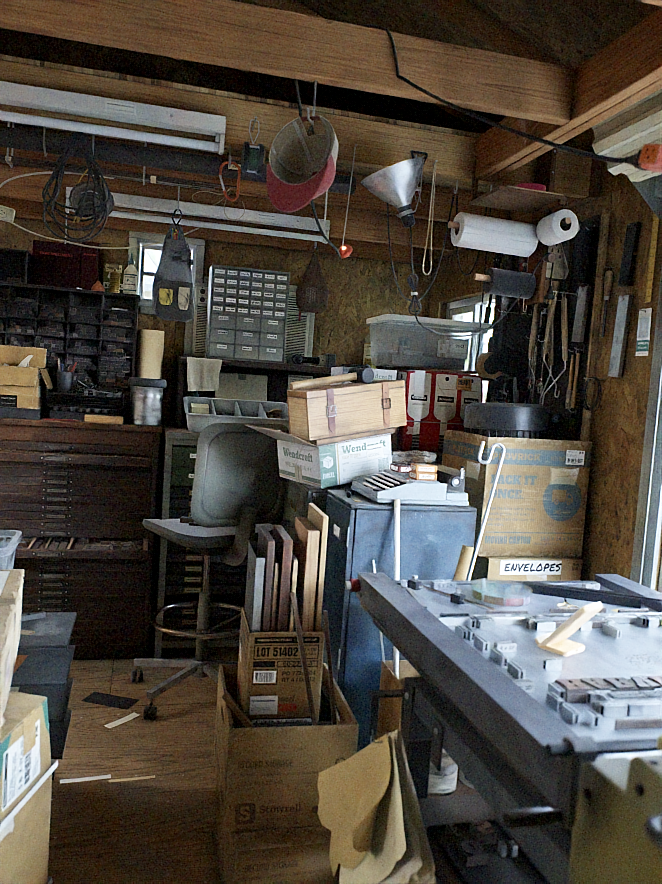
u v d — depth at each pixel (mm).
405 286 4237
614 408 2544
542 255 2554
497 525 2526
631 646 1534
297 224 3605
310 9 3026
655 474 2291
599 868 775
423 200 3171
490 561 2502
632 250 2457
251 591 1993
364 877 1358
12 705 1421
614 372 2514
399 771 1335
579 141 2841
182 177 2923
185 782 2476
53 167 2404
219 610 3570
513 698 1167
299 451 2621
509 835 1460
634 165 1183
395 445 3106
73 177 3391
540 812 778
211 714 2991
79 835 2155
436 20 2738
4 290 3717
